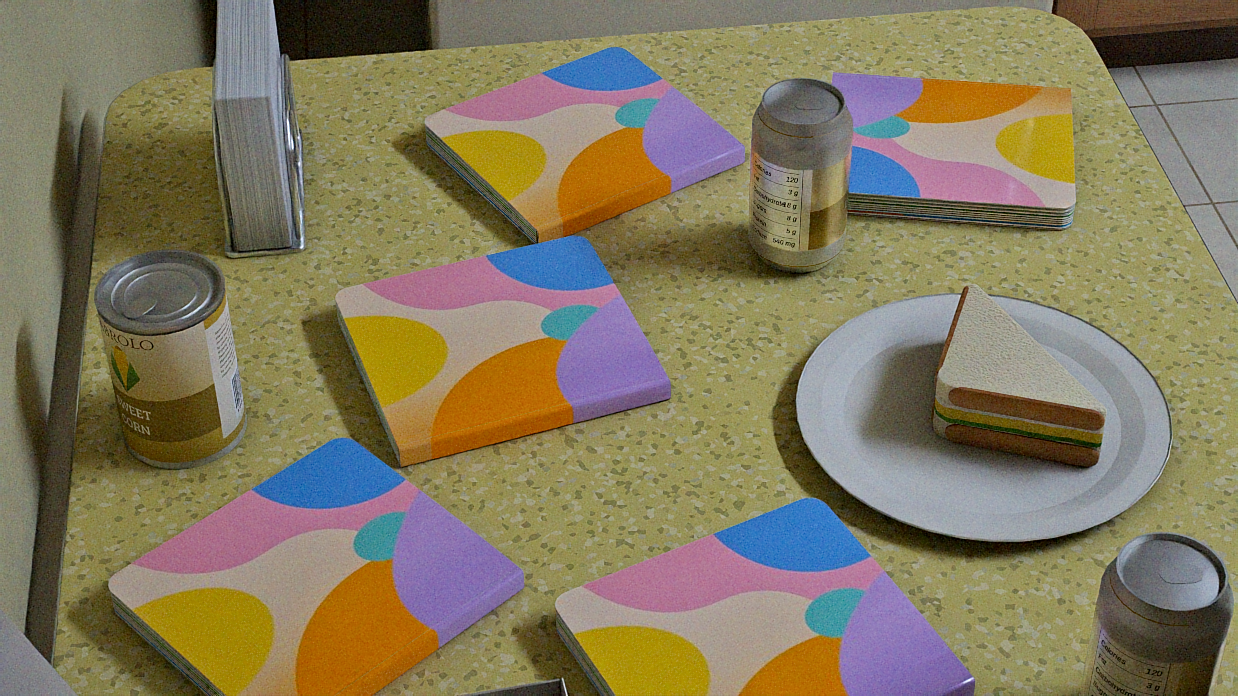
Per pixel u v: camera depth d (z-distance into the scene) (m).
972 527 1.258
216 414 1.308
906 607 1.200
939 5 2.621
